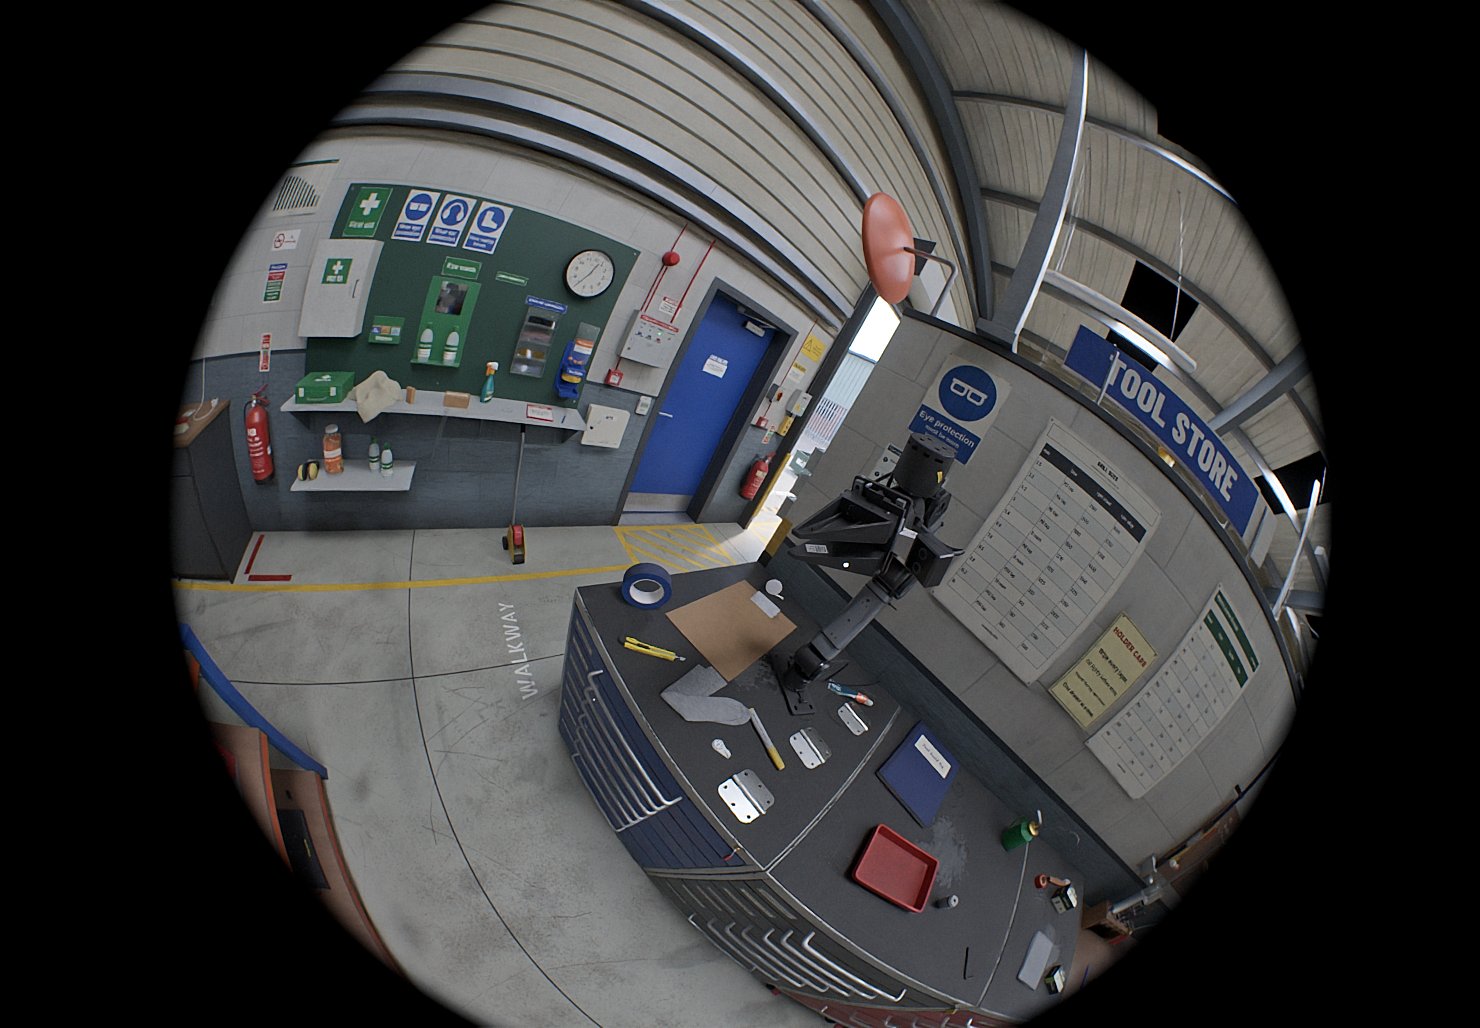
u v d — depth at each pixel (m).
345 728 0.411
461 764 0.712
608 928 0.433
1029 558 0.632
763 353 2.673
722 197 1.328
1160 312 1.236
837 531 0.302
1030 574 0.629
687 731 0.533
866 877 0.336
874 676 0.913
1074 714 0.484
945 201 2.115
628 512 2.868
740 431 2.886
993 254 3.130
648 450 2.597
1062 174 0.304
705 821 0.418
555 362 1.531
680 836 0.483
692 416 2.662
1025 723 0.583
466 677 1.031
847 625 0.653
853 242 2.161
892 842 0.415
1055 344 3.809
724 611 0.885
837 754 0.610
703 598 0.891
